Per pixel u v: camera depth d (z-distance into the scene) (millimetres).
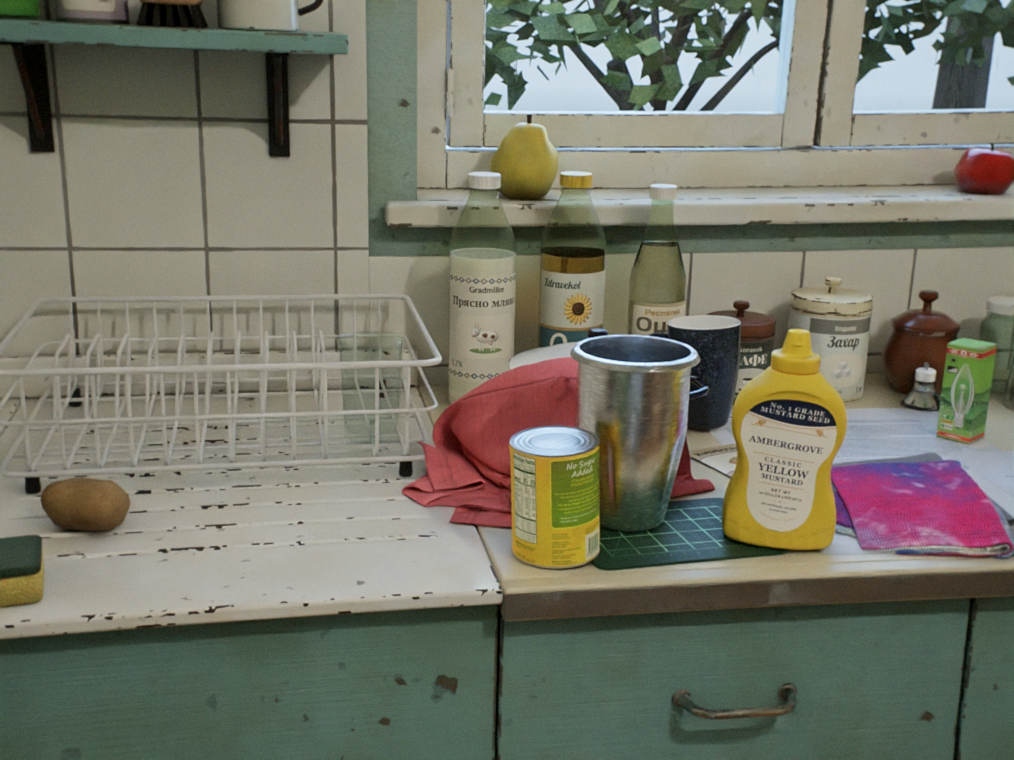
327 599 997
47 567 1048
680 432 1110
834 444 1080
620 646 1075
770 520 1096
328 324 1547
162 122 1452
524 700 1072
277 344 1543
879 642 1118
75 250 1473
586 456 1039
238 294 1519
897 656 1125
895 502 1162
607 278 1595
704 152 1686
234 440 1294
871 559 1098
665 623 1076
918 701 1141
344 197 1509
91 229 1470
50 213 1458
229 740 1034
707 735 1113
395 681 1046
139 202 1471
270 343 1541
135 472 1208
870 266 1653
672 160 1681
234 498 1201
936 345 1560
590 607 1035
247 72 1453
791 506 1091
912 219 1613
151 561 1061
